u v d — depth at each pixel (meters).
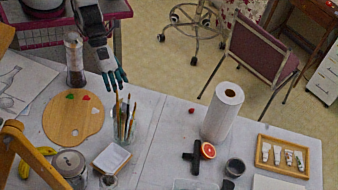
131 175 1.335
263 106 2.774
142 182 1.333
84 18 1.149
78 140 1.345
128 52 2.667
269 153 1.586
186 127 1.538
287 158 1.577
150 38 2.823
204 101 2.620
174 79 2.653
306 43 3.104
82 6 1.145
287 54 1.952
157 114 1.531
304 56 3.305
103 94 1.505
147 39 2.807
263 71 2.183
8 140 0.701
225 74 2.849
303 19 3.211
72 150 1.135
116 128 1.431
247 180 1.479
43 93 1.420
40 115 1.363
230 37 2.169
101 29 1.192
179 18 3.071
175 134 1.500
